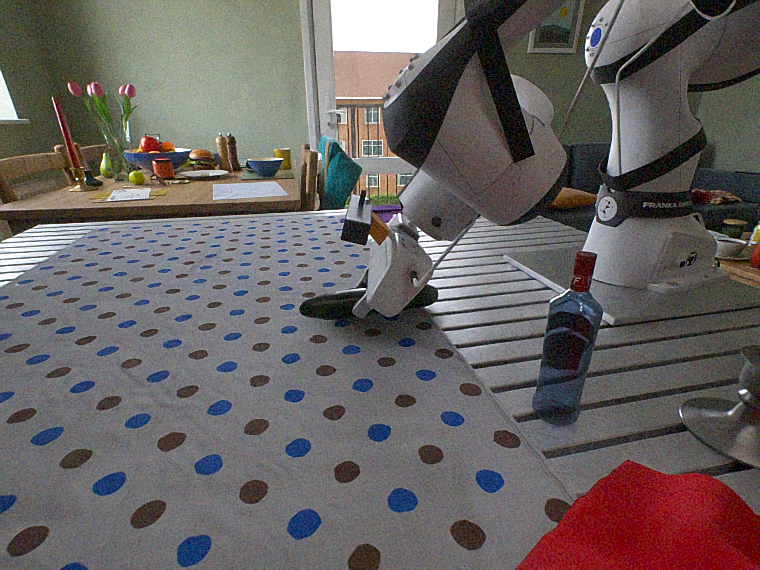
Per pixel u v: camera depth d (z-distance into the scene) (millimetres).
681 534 244
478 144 333
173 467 318
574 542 257
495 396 395
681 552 236
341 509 283
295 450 333
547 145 350
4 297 620
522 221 382
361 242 450
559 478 307
